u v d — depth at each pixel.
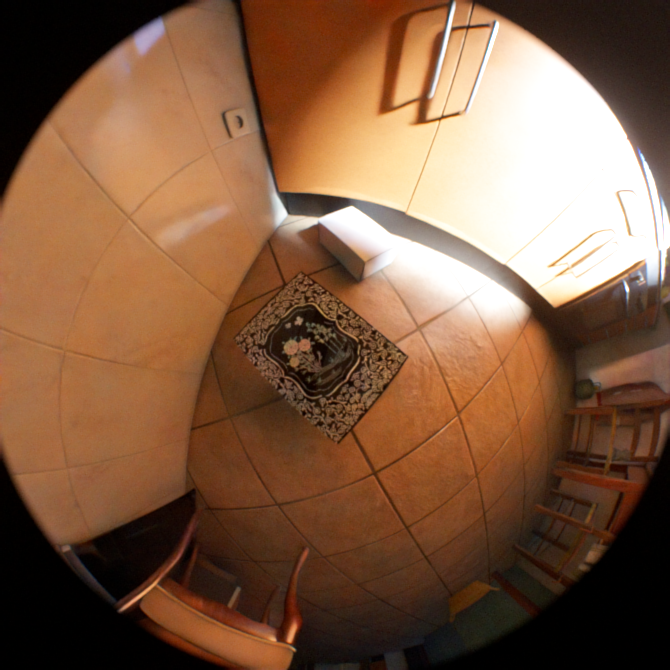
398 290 0.502
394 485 0.313
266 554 0.188
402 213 0.475
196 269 0.306
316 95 0.132
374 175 0.343
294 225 0.604
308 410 0.298
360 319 0.357
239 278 0.496
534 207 0.148
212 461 0.322
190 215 0.223
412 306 0.485
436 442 0.350
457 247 0.497
